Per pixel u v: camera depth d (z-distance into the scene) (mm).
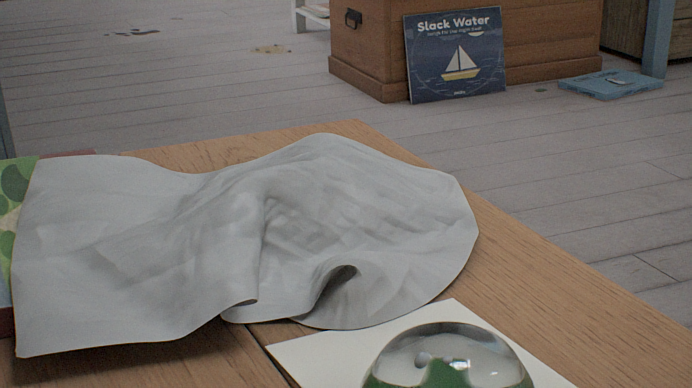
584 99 2993
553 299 532
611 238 2089
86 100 3070
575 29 3145
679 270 1948
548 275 557
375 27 2927
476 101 2992
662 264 1973
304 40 3734
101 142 2706
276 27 3941
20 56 3591
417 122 2817
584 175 2422
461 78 3005
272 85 3186
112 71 3377
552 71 3172
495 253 585
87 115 2930
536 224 2161
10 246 560
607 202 2266
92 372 472
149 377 468
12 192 635
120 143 2695
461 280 554
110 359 483
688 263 1975
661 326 503
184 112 2940
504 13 3013
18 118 2916
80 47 3698
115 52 3618
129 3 4432
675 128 2734
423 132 2737
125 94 3122
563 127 2757
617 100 2979
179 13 4216
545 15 3075
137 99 3070
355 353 483
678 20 3198
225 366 476
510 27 3045
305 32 3844
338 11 3146
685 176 2405
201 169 720
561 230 2130
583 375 463
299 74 3300
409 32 2897
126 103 3034
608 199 2282
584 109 2905
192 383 463
